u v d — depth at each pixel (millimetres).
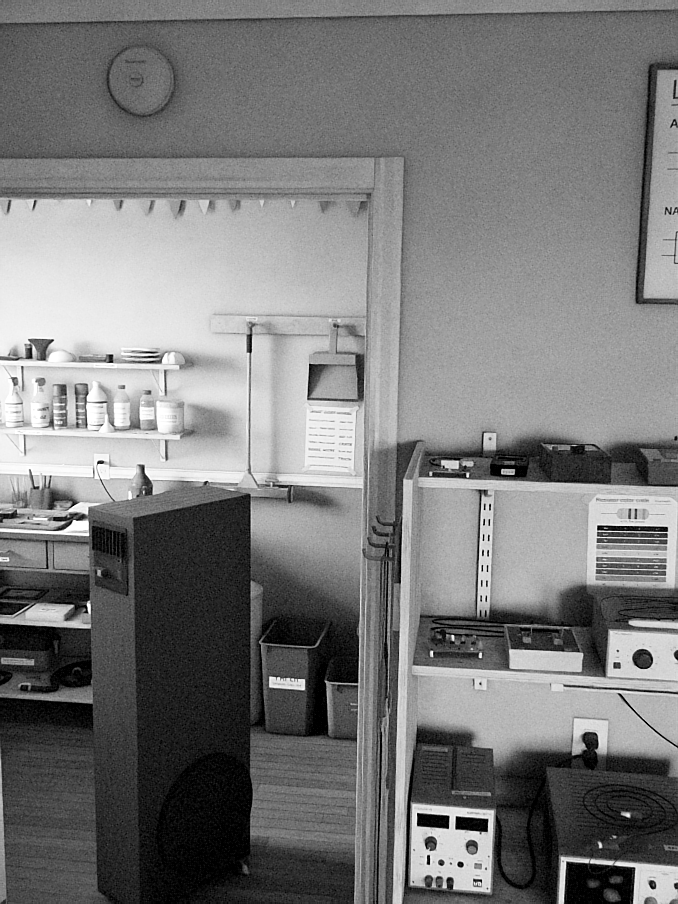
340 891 3093
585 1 1845
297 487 4369
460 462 1915
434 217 1949
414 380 2004
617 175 1892
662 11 1838
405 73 1915
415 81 1915
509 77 1891
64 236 4335
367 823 2154
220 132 1979
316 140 1957
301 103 1950
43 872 3169
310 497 4368
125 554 2755
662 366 1935
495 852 1917
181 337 4335
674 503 1972
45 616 4125
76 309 4379
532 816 2051
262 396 4327
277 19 1931
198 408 4374
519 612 2048
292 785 3750
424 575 2063
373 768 2133
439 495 2033
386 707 1889
